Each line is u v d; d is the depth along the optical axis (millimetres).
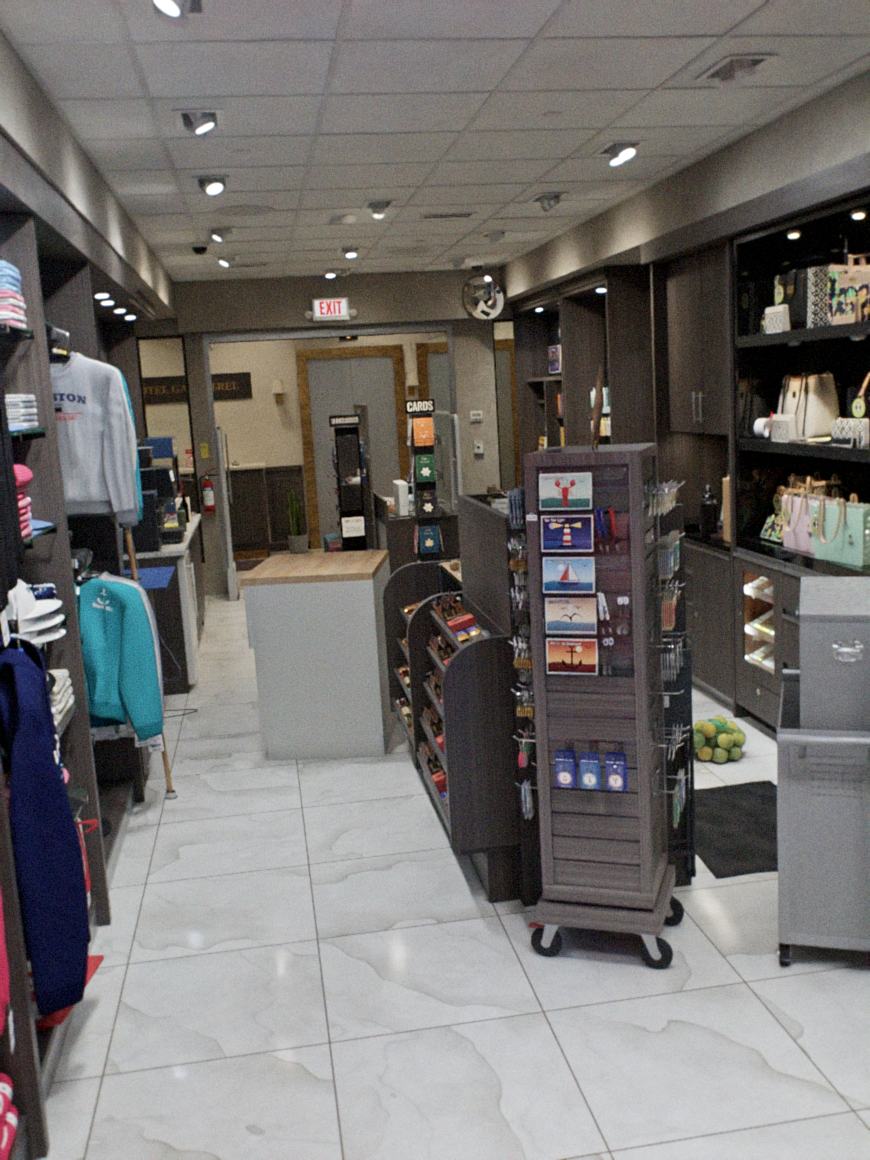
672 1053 2986
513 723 3761
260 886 4157
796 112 4585
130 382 8728
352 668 5489
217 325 9845
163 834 4714
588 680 3315
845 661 3177
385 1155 2653
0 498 2856
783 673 3880
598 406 3299
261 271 9330
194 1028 3238
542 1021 3171
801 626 3198
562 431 9550
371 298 10025
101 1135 2786
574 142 5009
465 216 6966
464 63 3690
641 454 3152
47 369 3599
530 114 4440
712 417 6022
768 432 5242
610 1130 2695
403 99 4101
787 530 5110
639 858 3361
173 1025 3260
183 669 6955
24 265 3541
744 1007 3183
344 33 3300
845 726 3209
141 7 3001
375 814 4800
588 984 3352
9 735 2748
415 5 3105
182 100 3940
